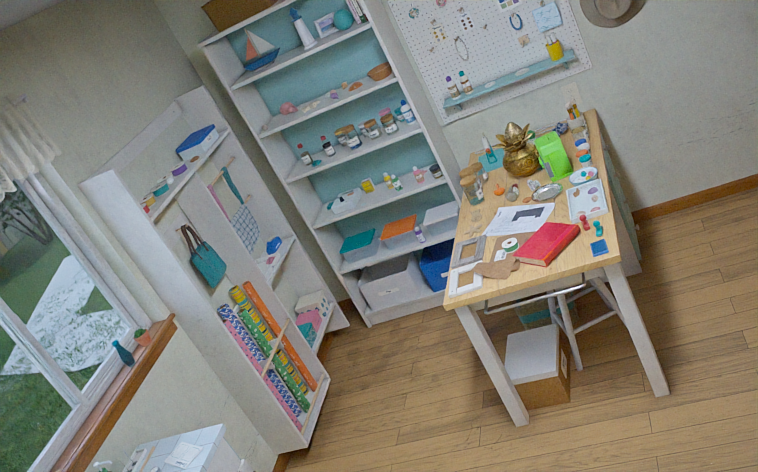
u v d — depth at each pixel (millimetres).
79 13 3467
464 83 3894
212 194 3750
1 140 2761
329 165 4079
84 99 3322
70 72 3292
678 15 3634
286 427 3685
